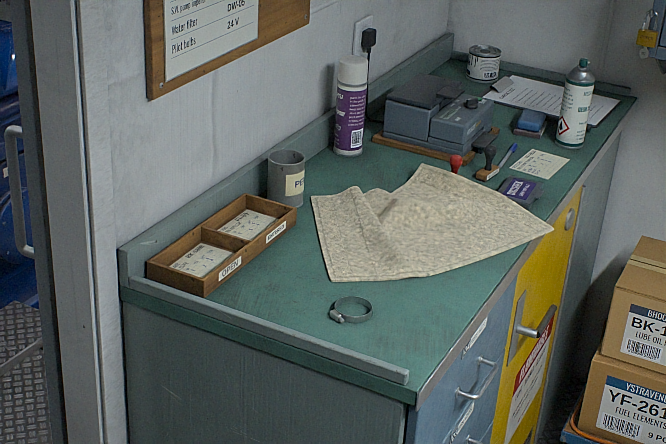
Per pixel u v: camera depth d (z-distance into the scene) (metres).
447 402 1.654
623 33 2.587
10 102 3.035
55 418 1.811
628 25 2.573
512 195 2.026
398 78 2.504
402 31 2.516
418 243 1.849
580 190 2.315
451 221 1.930
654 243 2.615
